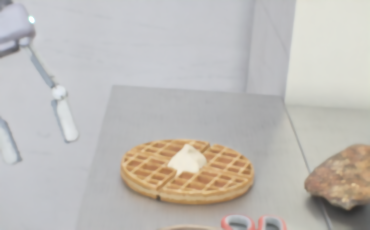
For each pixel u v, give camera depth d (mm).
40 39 1985
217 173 1025
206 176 1011
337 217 966
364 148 1026
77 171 2110
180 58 2005
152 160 1057
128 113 1261
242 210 966
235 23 1975
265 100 1370
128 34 1983
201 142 1125
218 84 2029
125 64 2009
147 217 931
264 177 1063
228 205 976
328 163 1026
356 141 1214
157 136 1176
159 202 971
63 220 2159
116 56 2002
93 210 939
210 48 1997
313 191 993
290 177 1069
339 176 997
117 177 1031
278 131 1231
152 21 1972
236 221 930
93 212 934
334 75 1344
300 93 1354
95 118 2059
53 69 2012
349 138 1224
